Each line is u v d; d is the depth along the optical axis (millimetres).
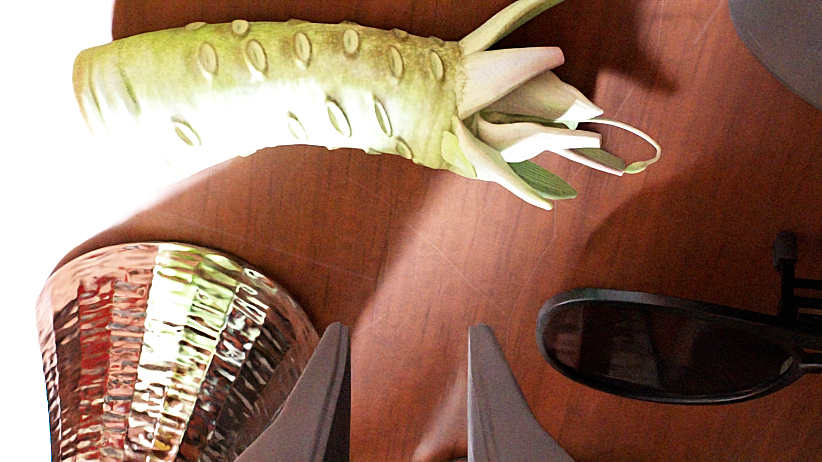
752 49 281
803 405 404
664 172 355
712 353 367
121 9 336
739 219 363
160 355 364
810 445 414
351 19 334
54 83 352
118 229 380
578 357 386
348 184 365
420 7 330
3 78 352
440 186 363
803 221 362
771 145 347
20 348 412
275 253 382
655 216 364
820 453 416
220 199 371
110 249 379
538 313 371
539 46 334
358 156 359
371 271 383
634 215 364
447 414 417
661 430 414
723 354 366
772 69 278
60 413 366
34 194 375
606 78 339
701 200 360
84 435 357
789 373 366
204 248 378
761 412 407
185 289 372
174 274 374
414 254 378
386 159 359
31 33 343
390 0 329
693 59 334
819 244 366
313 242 378
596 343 376
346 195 367
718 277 376
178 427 358
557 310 362
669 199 360
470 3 328
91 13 338
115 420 357
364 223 373
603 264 376
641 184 358
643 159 353
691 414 409
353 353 404
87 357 368
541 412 413
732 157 351
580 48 334
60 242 385
